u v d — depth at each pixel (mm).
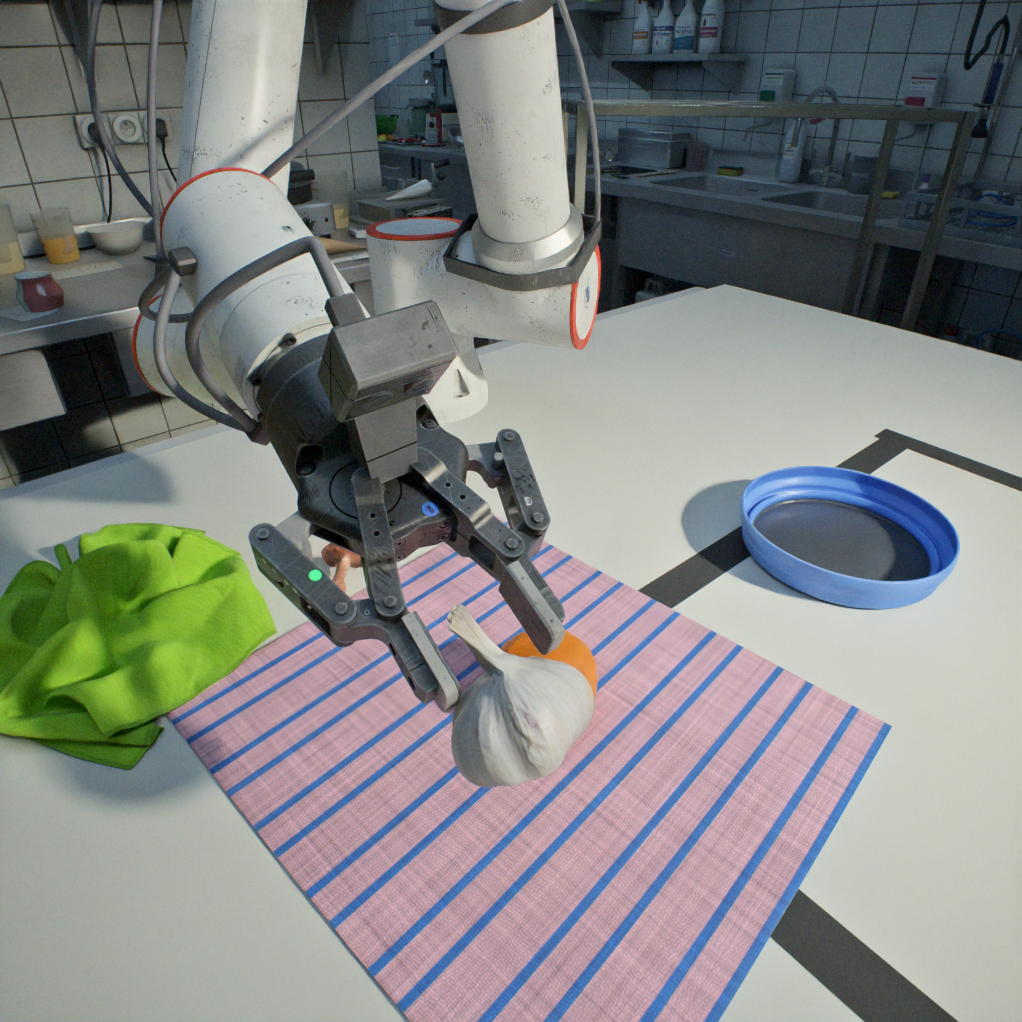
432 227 752
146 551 526
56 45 1563
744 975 313
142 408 2057
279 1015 301
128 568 515
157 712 438
